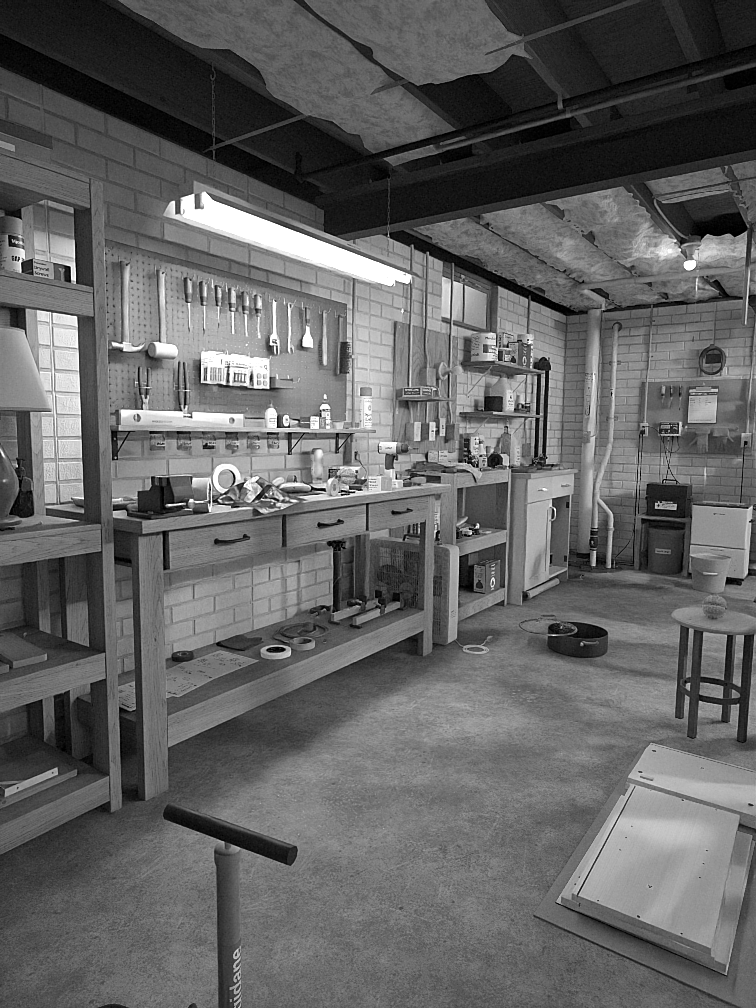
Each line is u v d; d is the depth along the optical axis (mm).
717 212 4104
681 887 1595
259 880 1696
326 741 2461
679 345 5658
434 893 1655
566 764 2310
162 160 2525
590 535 5805
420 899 1633
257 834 988
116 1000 1334
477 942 1497
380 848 1832
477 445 4589
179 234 2610
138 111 2604
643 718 2692
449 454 4533
